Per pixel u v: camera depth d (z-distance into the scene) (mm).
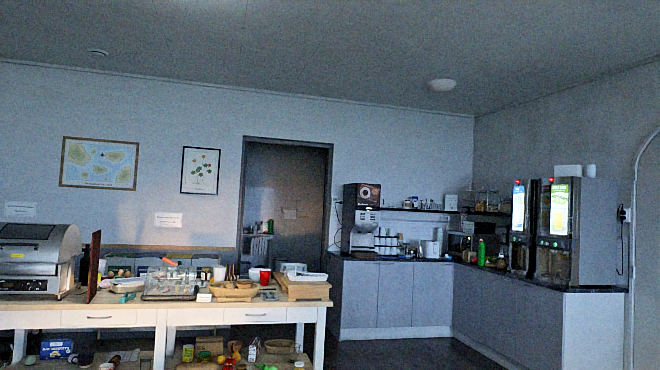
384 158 5097
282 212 7373
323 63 3725
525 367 3564
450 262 4629
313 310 2746
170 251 4427
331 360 3765
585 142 3752
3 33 3409
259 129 4712
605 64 3389
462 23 2787
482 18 2700
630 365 3202
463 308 4404
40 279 2375
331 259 4772
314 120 4883
